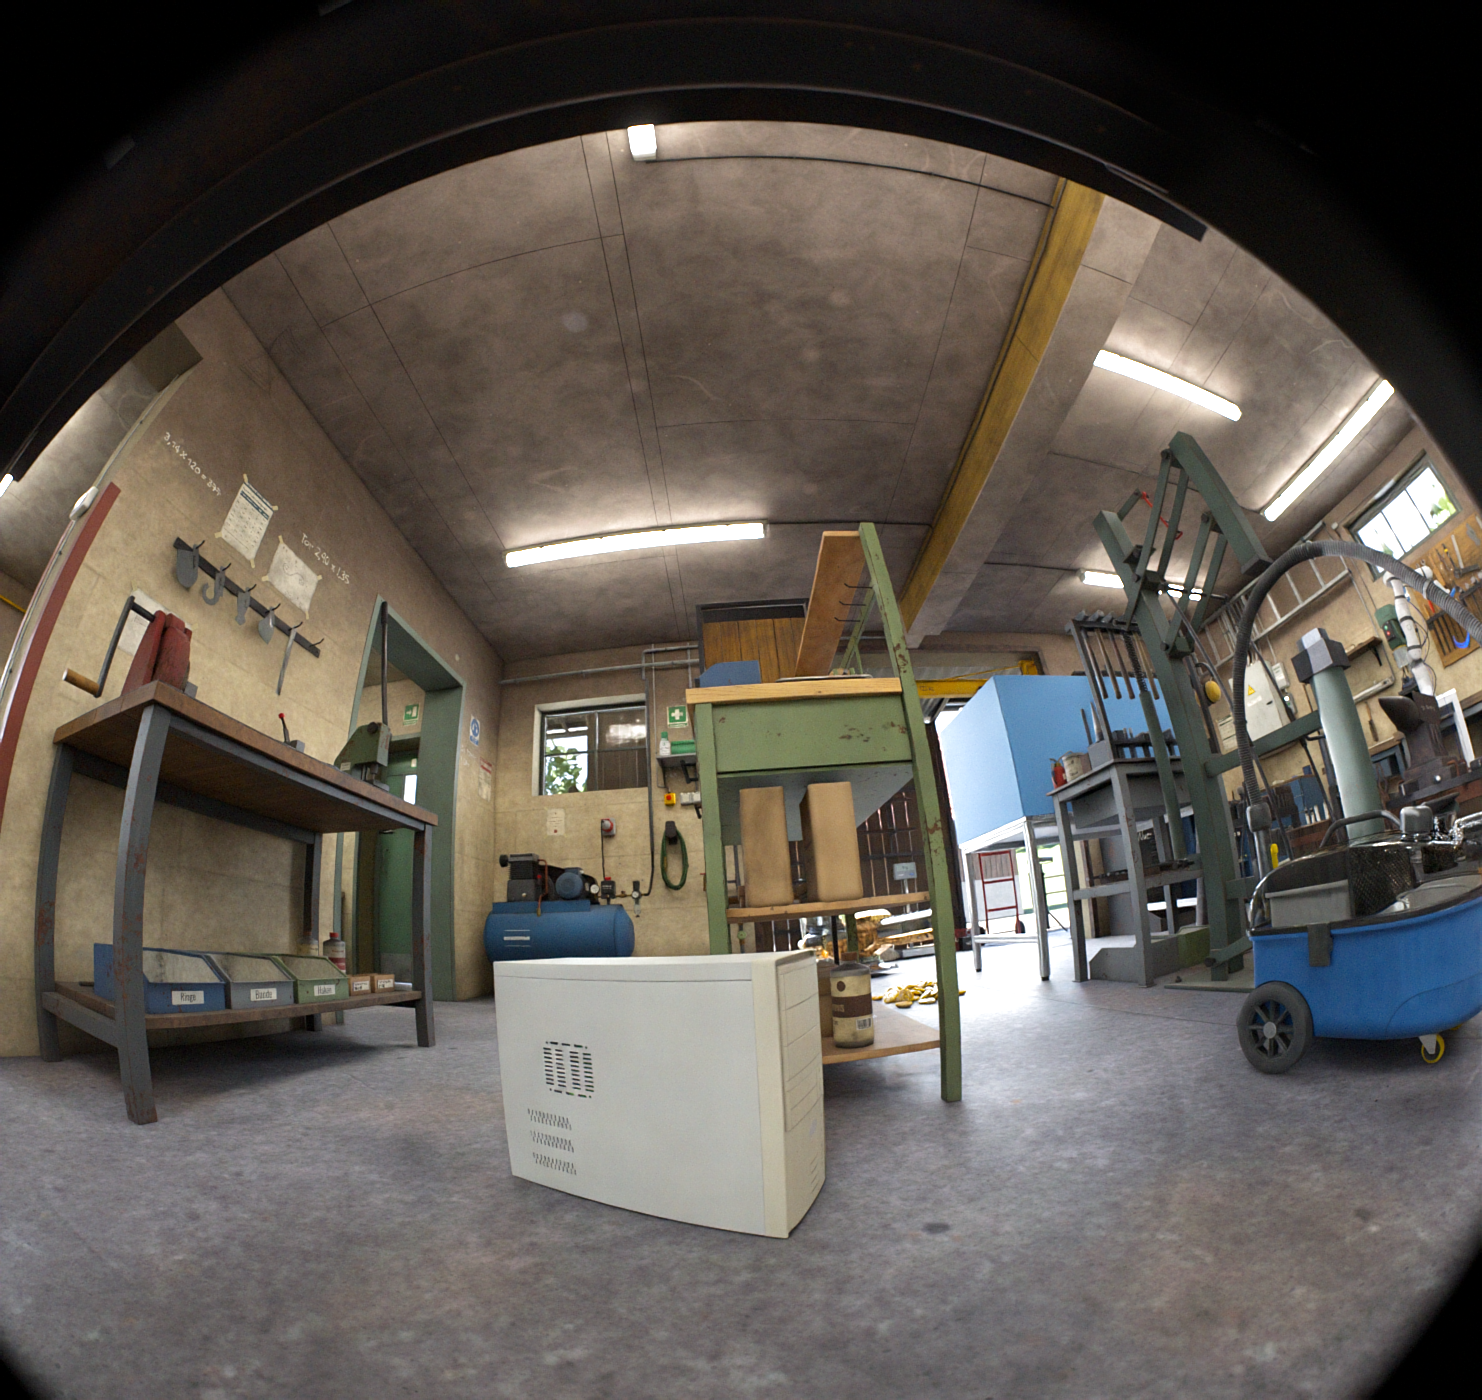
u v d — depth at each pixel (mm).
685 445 2222
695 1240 509
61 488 1123
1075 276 908
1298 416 1136
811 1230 511
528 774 3916
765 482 2492
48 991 577
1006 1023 1442
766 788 1089
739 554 3093
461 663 3387
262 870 1567
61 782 696
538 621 3646
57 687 698
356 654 2214
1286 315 648
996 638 3969
